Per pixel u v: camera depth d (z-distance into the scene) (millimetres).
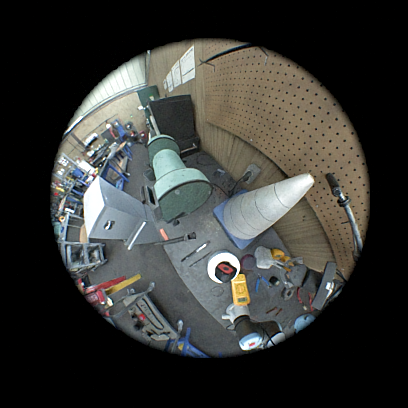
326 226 116
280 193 131
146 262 903
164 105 298
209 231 401
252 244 370
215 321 483
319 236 154
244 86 123
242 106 192
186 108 390
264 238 380
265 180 348
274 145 204
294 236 287
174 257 331
